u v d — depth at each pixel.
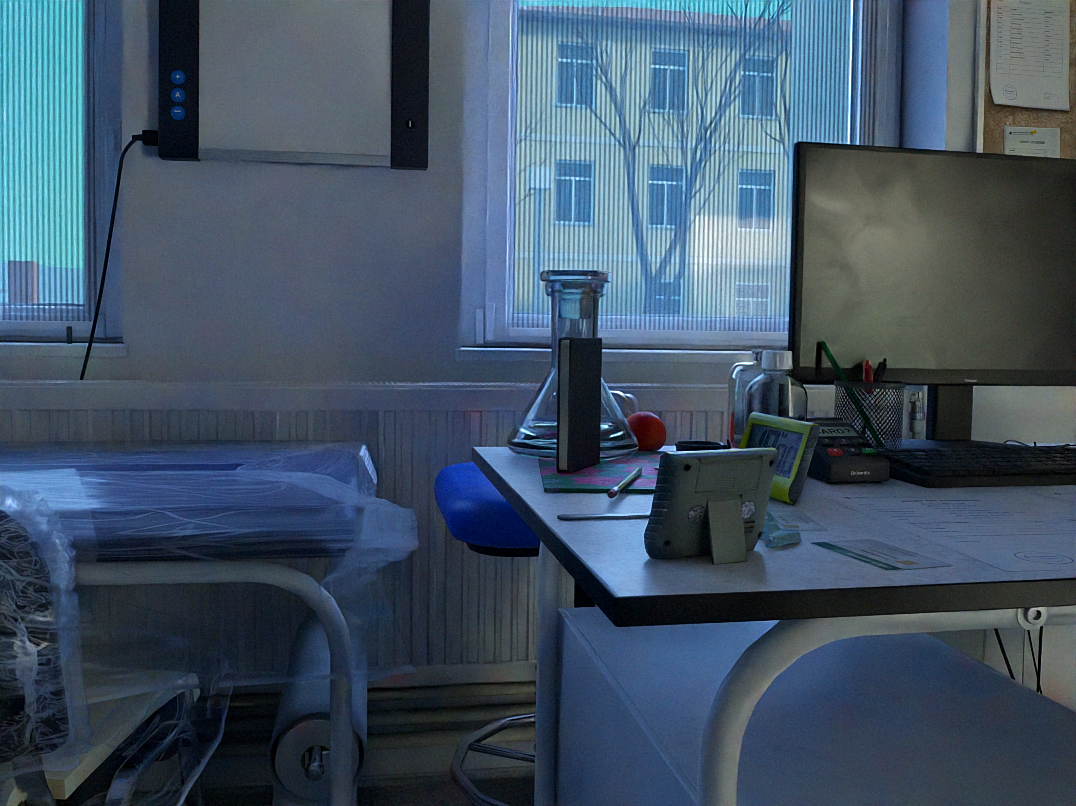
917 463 0.995
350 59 1.889
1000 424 2.231
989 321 1.228
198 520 1.161
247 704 1.911
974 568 0.616
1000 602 0.583
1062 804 0.678
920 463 0.996
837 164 1.177
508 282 2.189
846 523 0.763
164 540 1.154
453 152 1.968
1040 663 2.224
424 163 1.919
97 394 1.749
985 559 0.641
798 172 1.170
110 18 1.990
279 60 1.866
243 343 1.919
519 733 2.011
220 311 1.908
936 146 2.193
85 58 1.992
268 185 1.908
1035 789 0.702
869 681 0.928
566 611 1.155
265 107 1.867
